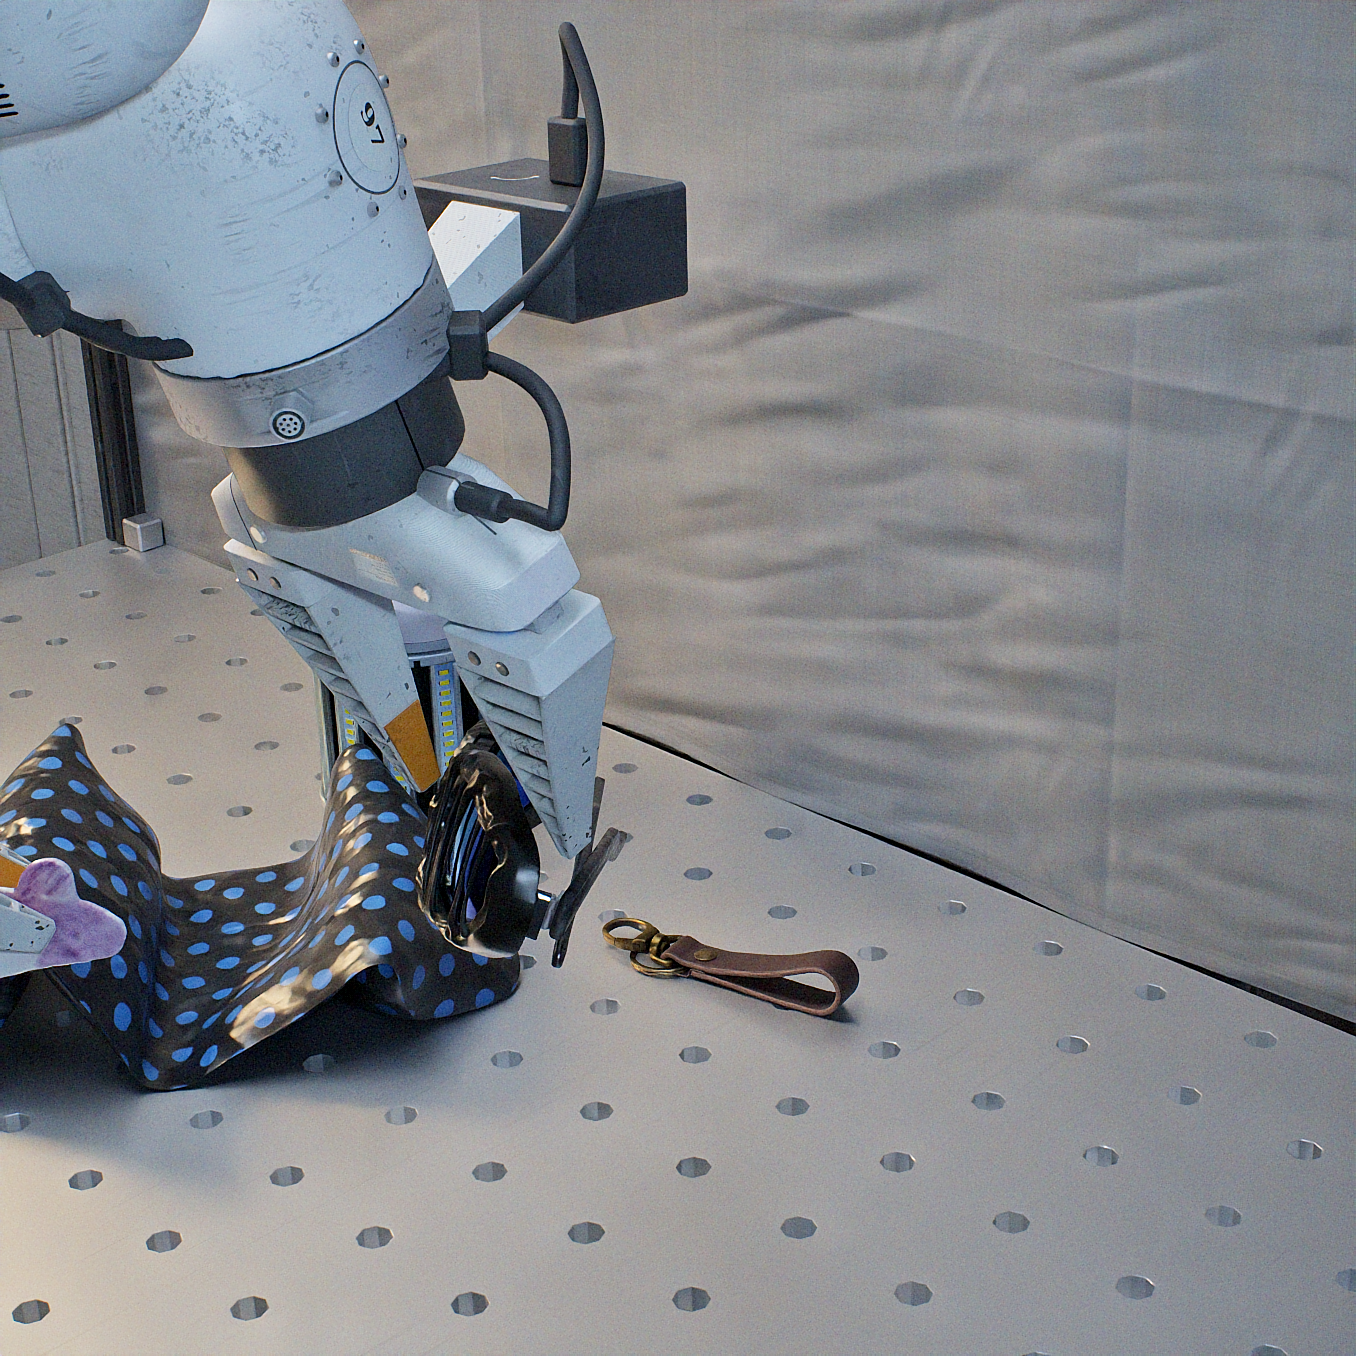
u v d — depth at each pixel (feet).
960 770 3.293
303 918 3.144
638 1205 2.624
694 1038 2.945
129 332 4.565
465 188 2.051
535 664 1.910
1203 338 2.761
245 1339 2.425
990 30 2.859
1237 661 2.877
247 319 1.774
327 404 1.830
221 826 3.532
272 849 3.458
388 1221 2.608
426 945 2.936
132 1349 2.414
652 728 3.775
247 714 3.918
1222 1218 2.598
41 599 4.447
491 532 1.908
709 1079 2.857
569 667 1.939
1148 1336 2.390
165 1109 2.827
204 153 1.690
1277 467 2.750
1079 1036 2.923
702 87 3.237
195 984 3.088
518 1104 2.818
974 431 3.080
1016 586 3.103
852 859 3.378
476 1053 2.926
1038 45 2.809
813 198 3.144
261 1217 2.621
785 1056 2.900
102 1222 2.619
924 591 3.234
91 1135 2.779
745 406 3.362
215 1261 2.549
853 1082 2.842
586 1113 2.821
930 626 3.247
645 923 3.160
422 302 1.855
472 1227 2.594
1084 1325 2.409
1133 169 2.753
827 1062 2.885
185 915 3.263
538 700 1.979
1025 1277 2.485
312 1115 2.808
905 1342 2.393
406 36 3.678
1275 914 2.961
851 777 3.448
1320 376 2.672
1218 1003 2.985
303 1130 2.779
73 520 6.181
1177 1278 2.475
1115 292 2.826
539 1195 2.646
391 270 1.815
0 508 6.463
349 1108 2.819
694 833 3.468
